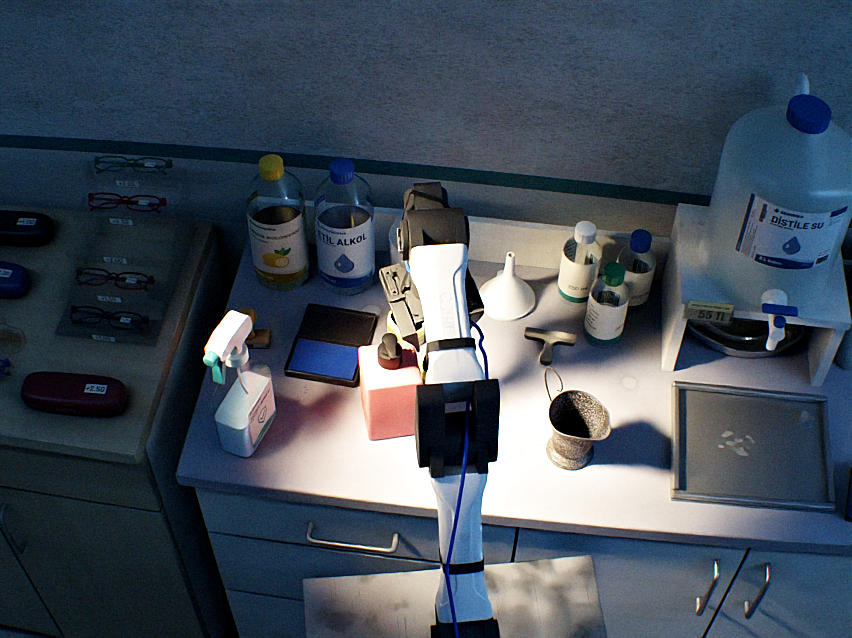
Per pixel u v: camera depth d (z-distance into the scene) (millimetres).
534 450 1684
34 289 1844
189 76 1734
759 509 1619
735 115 1658
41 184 1955
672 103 1660
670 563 1689
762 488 1637
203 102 1772
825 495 1628
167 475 1818
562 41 1603
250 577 1894
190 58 1706
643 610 1816
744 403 1736
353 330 1819
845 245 1825
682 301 1645
